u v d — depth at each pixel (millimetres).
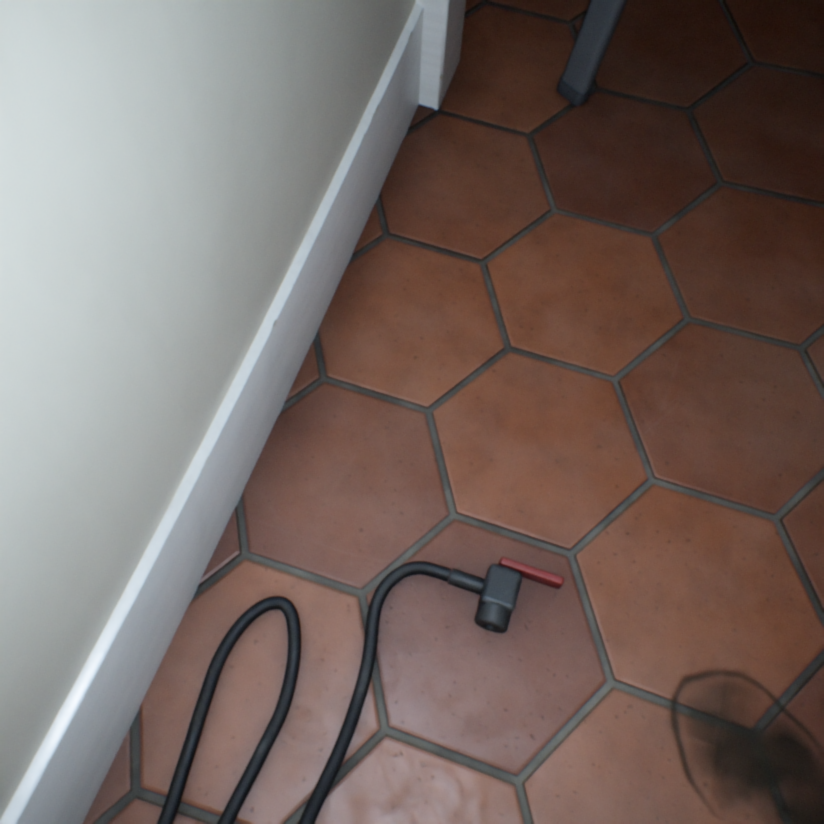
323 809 521
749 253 730
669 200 755
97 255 343
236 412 545
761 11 864
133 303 383
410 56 716
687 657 570
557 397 658
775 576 598
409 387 659
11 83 271
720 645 575
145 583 485
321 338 678
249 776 520
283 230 550
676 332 693
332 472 623
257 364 556
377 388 658
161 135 365
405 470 626
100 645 465
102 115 320
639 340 686
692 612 584
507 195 752
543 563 596
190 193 406
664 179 766
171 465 485
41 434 344
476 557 596
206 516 552
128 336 387
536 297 703
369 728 543
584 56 773
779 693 563
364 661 552
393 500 615
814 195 759
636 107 805
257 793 525
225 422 531
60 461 364
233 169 446
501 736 543
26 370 320
